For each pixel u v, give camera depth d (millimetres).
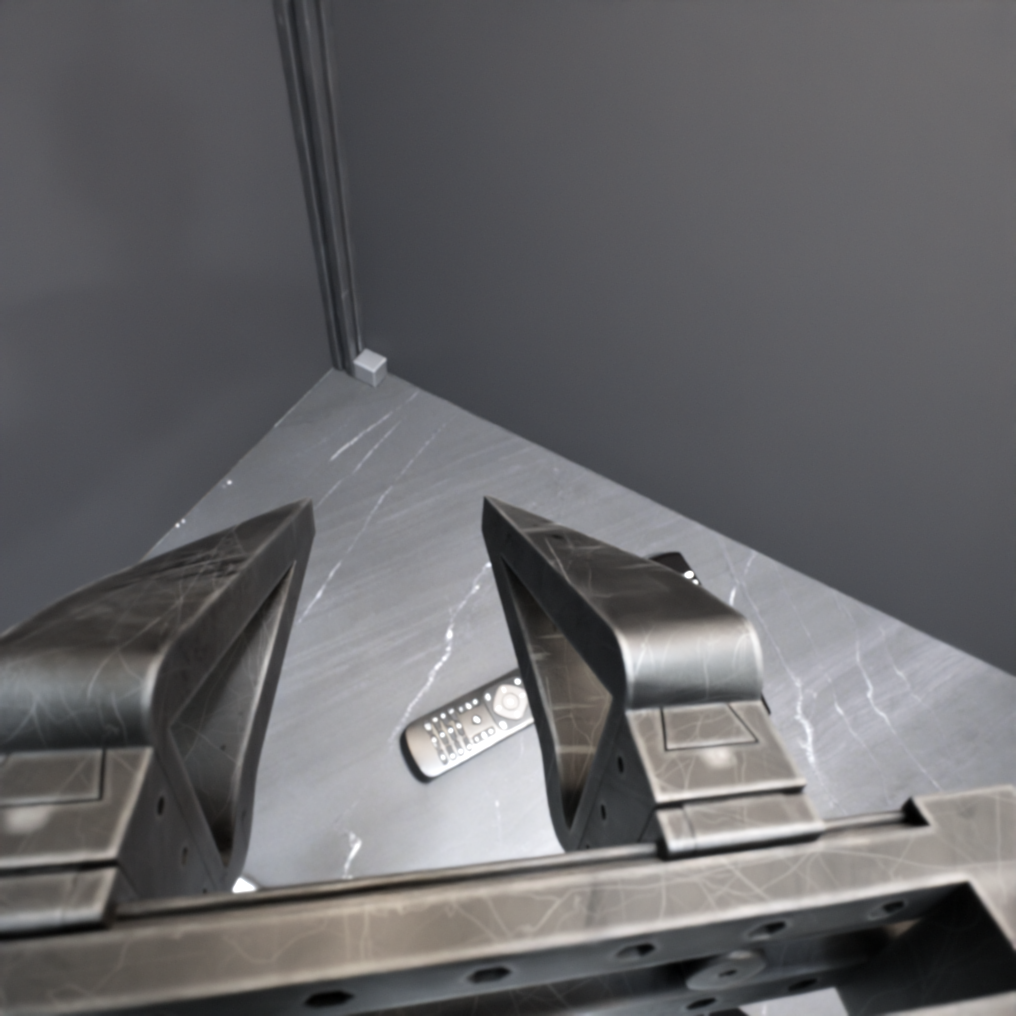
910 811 73
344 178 548
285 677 542
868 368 466
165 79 389
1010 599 567
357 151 529
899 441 499
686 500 672
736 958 68
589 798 91
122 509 528
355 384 730
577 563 101
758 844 67
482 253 550
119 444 492
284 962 53
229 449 627
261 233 528
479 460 696
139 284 442
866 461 528
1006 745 600
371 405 716
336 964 53
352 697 541
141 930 54
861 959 80
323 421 695
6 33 301
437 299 617
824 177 386
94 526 507
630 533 672
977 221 366
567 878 61
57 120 343
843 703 601
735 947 66
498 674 570
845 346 461
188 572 90
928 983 70
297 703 532
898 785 565
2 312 364
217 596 83
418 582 608
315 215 567
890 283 414
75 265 392
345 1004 57
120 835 59
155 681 66
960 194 360
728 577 659
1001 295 389
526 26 399
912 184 367
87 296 409
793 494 594
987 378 431
